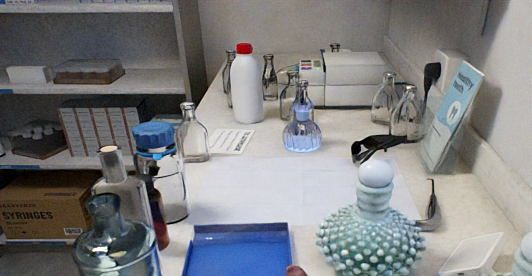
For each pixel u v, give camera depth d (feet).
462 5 2.988
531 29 2.110
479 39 2.703
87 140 5.584
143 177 1.906
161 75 5.408
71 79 5.088
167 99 5.942
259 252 1.985
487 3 2.547
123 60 5.691
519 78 2.216
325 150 2.982
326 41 5.516
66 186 6.162
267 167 2.770
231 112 3.688
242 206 2.370
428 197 2.422
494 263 1.933
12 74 5.146
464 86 2.503
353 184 2.557
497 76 2.457
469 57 2.842
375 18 5.351
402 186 2.528
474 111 2.770
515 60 2.258
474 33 2.780
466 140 2.749
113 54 5.657
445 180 2.586
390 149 2.976
